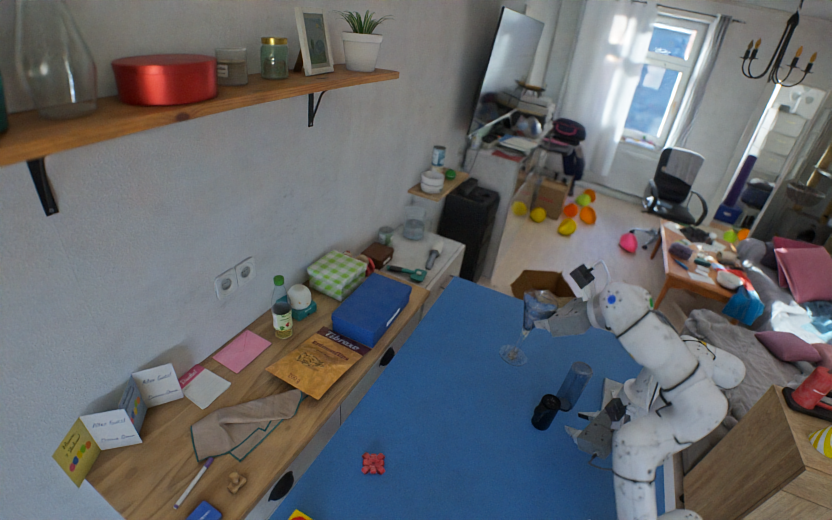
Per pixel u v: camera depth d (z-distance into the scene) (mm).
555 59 5095
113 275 832
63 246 709
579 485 952
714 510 1436
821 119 3697
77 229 726
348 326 1326
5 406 679
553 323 804
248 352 1240
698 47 4397
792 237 3974
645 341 628
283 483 996
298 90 889
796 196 3703
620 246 4188
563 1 4714
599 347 1423
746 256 3382
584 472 985
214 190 1033
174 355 1076
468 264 2987
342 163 1565
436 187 2208
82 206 721
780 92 4820
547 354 1370
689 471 1831
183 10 766
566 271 3611
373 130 1691
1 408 672
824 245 3637
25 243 642
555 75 5191
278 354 1256
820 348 2095
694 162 3996
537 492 931
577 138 4485
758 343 2271
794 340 2118
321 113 1335
